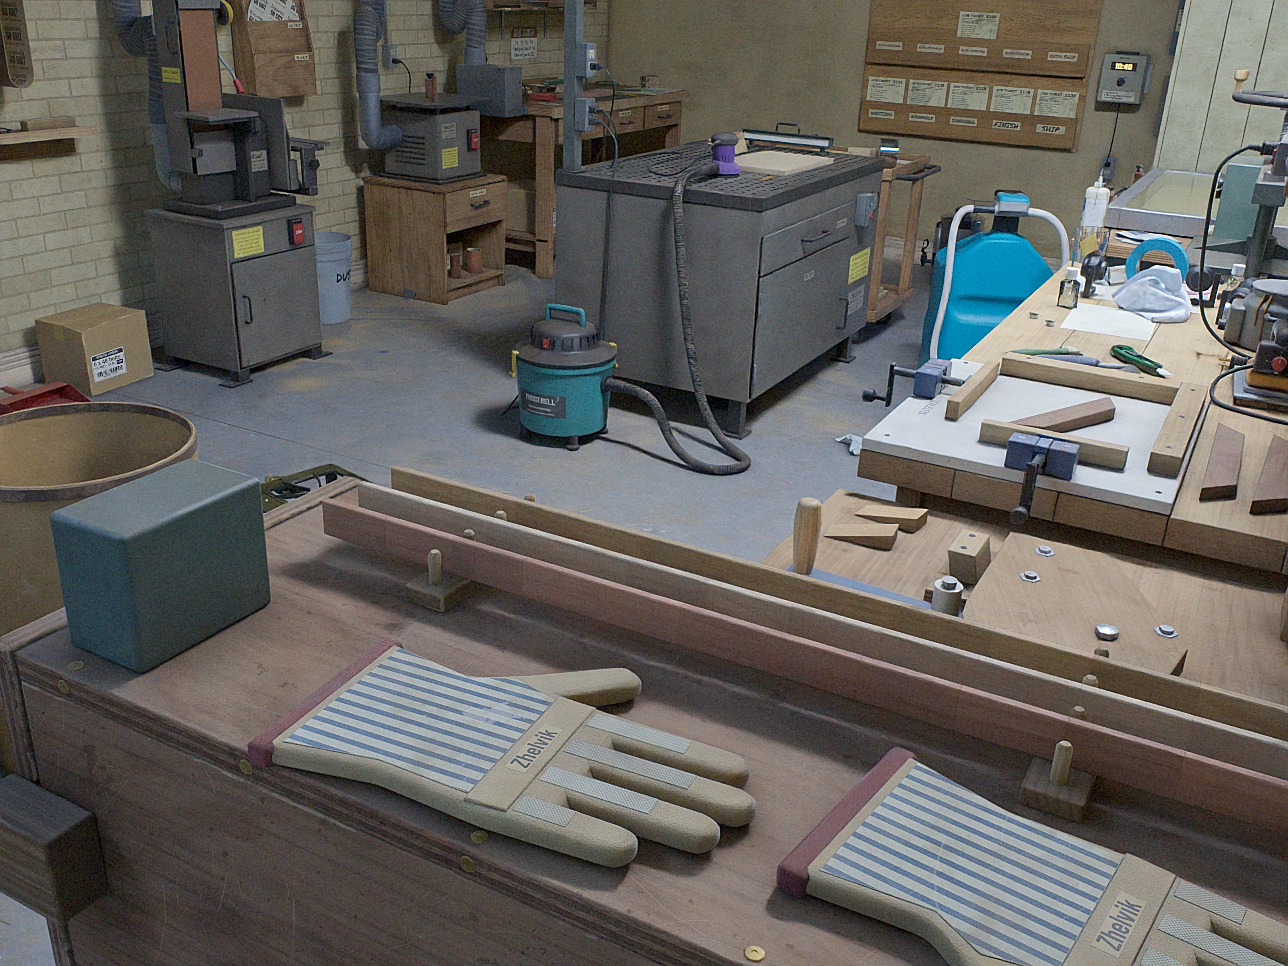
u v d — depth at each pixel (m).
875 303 5.304
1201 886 0.537
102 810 0.687
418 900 0.572
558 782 0.565
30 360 4.516
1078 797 0.574
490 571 0.742
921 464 1.686
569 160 4.232
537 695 0.632
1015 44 6.415
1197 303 2.602
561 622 0.732
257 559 0.718
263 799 0.606
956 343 4.609
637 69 7.576
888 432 1.740
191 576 0.675
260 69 5.051
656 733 0.604
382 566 0.791
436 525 0.800
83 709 0.662
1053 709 0.627
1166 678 0.629
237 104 4.637
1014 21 6.419
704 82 7.389
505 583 0.739
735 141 4.224
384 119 5.725
